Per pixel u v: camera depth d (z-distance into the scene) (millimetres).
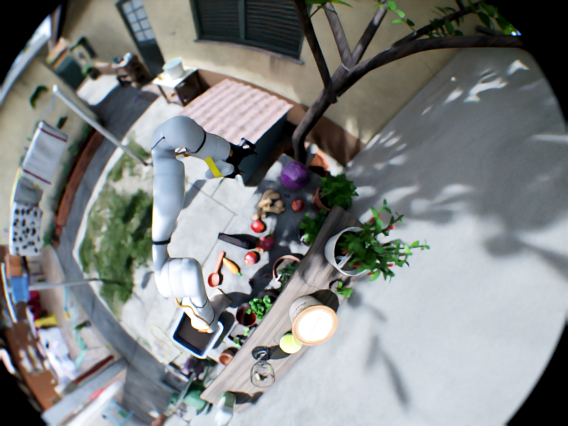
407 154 597
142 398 1265
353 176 1345
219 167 445
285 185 962
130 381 1322
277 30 784
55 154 362
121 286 1592
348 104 1180
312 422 197
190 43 1054
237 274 966
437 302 197
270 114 1330
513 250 64
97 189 1734
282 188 1044
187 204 1829
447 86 323
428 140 452
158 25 684
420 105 591
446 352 111
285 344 434
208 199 1853
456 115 279
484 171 164
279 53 984
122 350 1444
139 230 1715
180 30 831
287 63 1068
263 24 752
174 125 267
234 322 928
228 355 886
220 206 1854
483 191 165
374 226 327
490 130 127
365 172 1086
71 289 1423
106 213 1713
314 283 519
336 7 386
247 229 1001
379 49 556
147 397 1301
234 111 1307
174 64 1208
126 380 1306
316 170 1905
